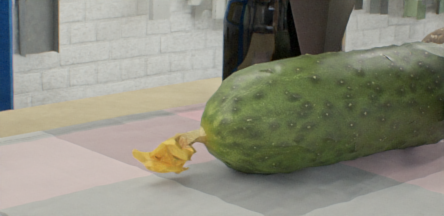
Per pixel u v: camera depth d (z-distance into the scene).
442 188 0.405
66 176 0.402
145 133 0.470
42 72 3.399
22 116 0.496
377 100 0.414
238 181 0.404
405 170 0.428
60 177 0.400
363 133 0.411
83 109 0.515
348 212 0.372
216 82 0.591
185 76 3.852
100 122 0.487
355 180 0.411
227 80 0.402
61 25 3.418
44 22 3.322
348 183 0.407
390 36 4.680
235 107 0.391
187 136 0.398
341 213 0.371
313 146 0.398
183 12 3.786
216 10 3.731
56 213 0.359
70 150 0.438
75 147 0.443
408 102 0.423
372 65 0.421
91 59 3.530
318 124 0.397
